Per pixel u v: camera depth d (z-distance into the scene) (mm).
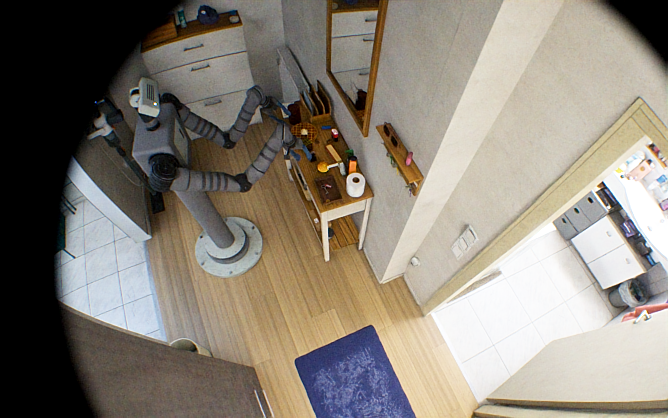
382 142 1468
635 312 2008
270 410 1783
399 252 1954
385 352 2266
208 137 1546
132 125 2425
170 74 2040
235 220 2419
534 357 2433
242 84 2448
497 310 2578
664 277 2522
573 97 762
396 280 2518
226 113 2623
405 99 1139
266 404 1873
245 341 2116
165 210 2385
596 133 745
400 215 1594
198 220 1827
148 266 2178
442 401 2200
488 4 642
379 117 1397
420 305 2439
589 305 2777
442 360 2322
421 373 2255
